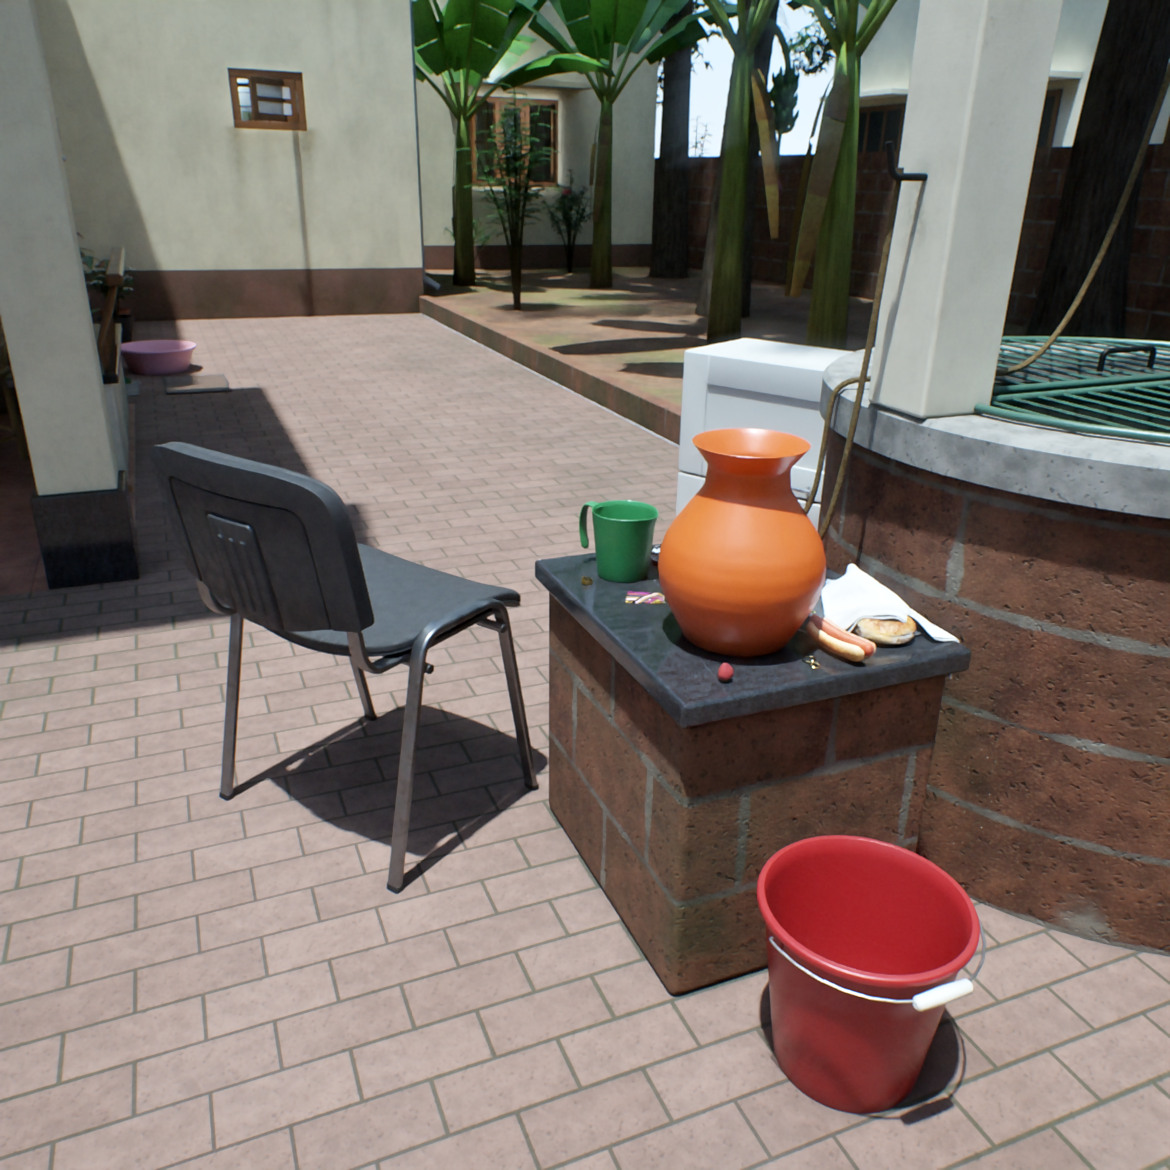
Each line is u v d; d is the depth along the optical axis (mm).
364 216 9058
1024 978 1688
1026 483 1568
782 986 1418
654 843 1601
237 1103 1437
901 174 1581
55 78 7840
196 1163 1352
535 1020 1582
